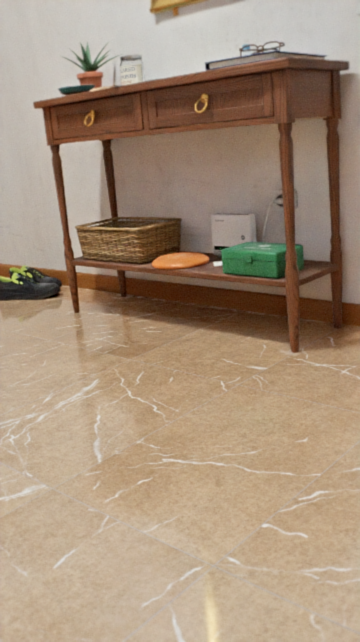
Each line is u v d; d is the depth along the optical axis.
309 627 0.822
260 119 1.700
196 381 1.694
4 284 2.793
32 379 1.818
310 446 1.295
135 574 0.959
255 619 0.846
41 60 2.713
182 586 0.923
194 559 0.981
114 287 2.762
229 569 0.951
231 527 1.054
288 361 1.775
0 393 1.734
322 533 1.014
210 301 2.411
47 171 2.883
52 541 1.058
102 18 2.414
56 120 2.253
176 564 0.973
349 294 2.025
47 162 2.866
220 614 0.861
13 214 3.152
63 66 2.630
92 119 2.098
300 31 1.895
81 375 1.815
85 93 2.087
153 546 1.022
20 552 1.036
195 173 2.314
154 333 2.141
